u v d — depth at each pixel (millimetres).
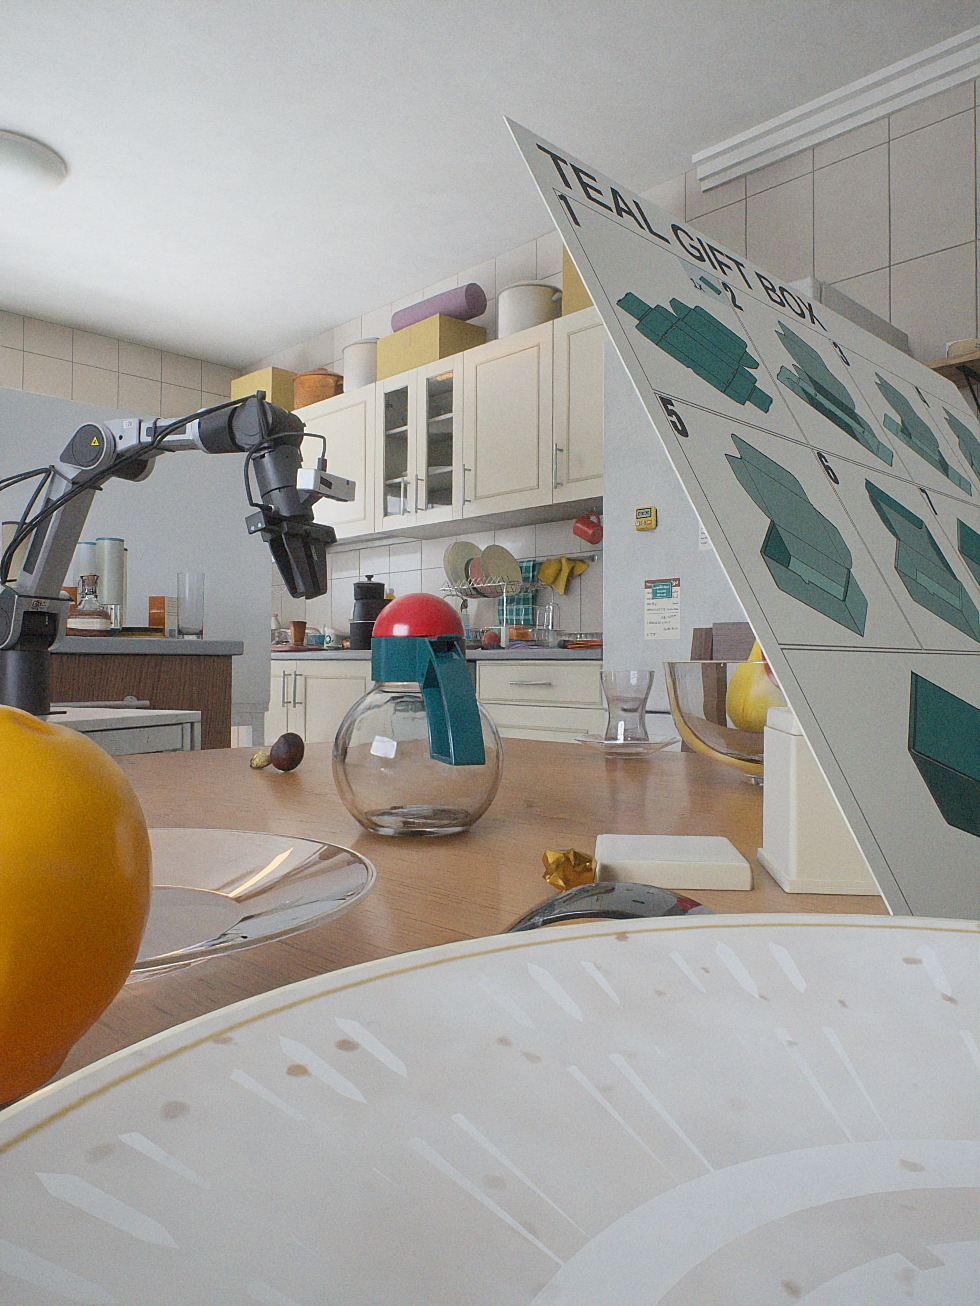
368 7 2614
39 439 2649
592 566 3762
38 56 2832
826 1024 161
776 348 386
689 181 3465
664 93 3001
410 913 358
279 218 3855
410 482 4081
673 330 317
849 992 170
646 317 306
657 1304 103
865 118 2968
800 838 394
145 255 4211
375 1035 143
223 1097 121
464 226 3918
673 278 344
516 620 3967
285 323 5045
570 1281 106
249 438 1130
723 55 2813
